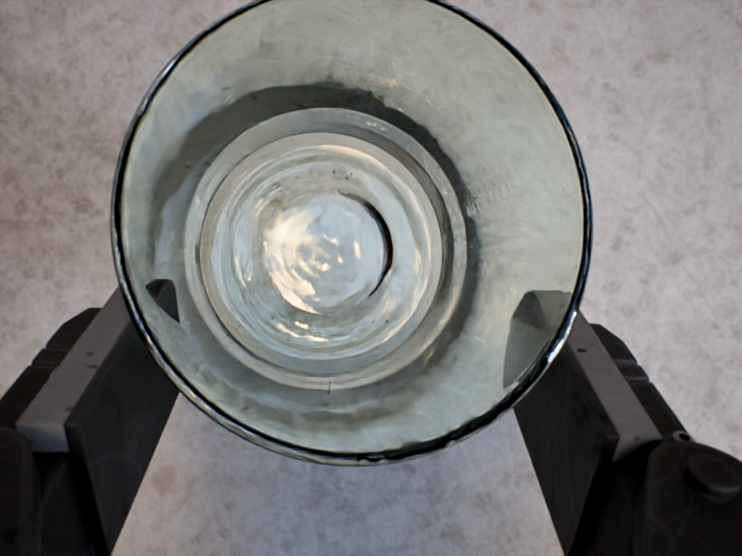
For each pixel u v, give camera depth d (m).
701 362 0.249
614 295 0.252
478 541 0.251
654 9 0.255
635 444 0.068
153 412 0.089
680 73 0.254
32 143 0.266
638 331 0.251
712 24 0.254
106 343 0.077
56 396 0.068
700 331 0.249
